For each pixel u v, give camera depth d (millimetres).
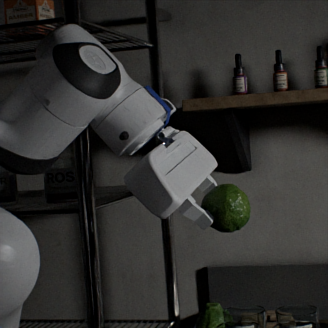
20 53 1318
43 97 811
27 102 820
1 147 836
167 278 1404
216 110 1374
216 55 1465
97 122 905
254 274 1457
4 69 1592
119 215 1544
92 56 837
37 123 822
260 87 1446
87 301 1016
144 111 898
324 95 1214
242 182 1469
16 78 1586
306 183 1435
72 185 1122
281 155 1444
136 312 1549
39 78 813
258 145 1455
